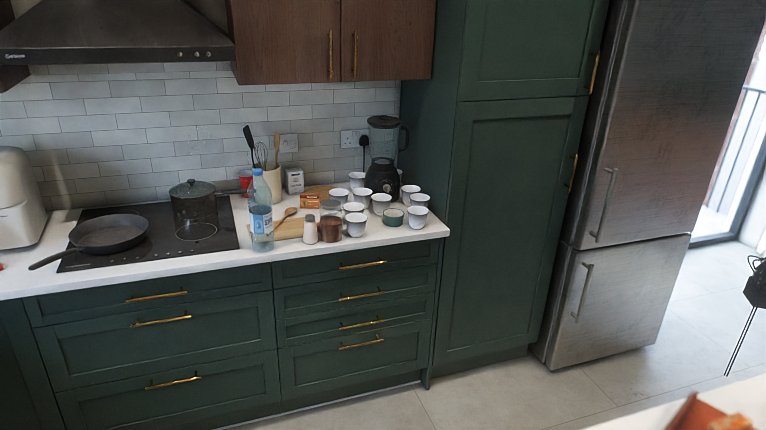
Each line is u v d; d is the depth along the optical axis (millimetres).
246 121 2188
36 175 2001
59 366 1764
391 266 2069
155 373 1908
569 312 2411
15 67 1704
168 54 1555
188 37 1584
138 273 1676
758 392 1272
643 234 2352
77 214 2053
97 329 1753
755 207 3895
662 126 2101
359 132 2378
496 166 2043
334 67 1884
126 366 1853
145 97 2014
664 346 2829
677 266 2545
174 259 1760
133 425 1974
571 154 2139
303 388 2190
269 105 2192
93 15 1542
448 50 1880
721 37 2004
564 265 2358
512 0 1763
